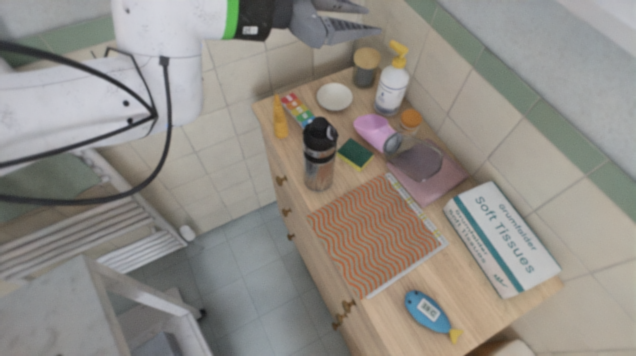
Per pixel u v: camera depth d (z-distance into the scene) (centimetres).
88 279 67.3
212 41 83.9
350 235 76.4
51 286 66.5
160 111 42.5
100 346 61.6
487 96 71.0
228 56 89.7
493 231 70.4
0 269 99.2
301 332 143.4
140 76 40.0
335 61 111.2
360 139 90.0
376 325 67.6
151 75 41.3
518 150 69.4
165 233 127.8
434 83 84.3
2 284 121.0
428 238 76.5
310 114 90.5
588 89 53.4
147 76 40.9
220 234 163.7
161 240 130.6
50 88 33.2
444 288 71.5
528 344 93.5
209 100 98.7
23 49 21.4
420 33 81.5
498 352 92.1
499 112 69.9
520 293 71.4
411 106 96.2
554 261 67.6
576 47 52.4
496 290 70.9
